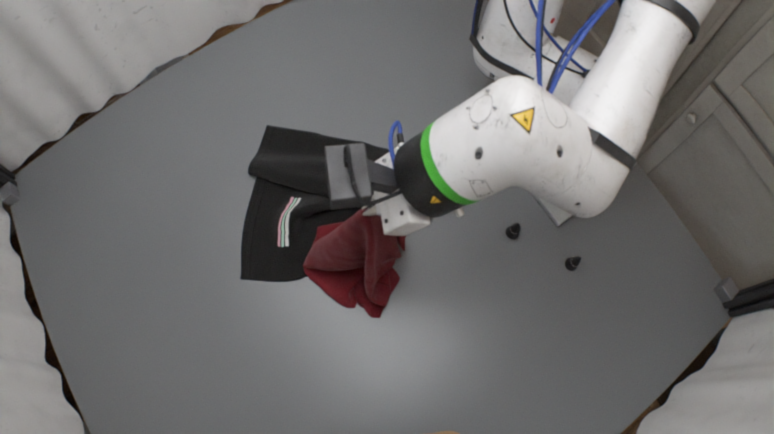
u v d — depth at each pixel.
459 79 1.051
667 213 0.942
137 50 0.991
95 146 1.003
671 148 1.347
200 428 0.802
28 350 0.787
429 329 0.868
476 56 0.835
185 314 0.876
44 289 0.887
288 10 1.126
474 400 0.823
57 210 0.950
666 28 0.467
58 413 0.734
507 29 0.740
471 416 0.813
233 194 0.960
